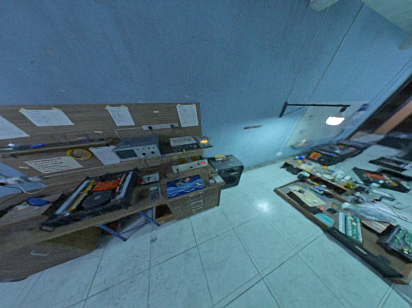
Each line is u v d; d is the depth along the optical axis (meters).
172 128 1.215
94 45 0.719
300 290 0.913
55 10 0.601
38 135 0.881
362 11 1.241
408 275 0.922
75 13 0.627
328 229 1.290
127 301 0.873
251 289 0.921
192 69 0.996
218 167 1.554
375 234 1.260
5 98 0.721
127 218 1.468
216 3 0.800
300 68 1.412
